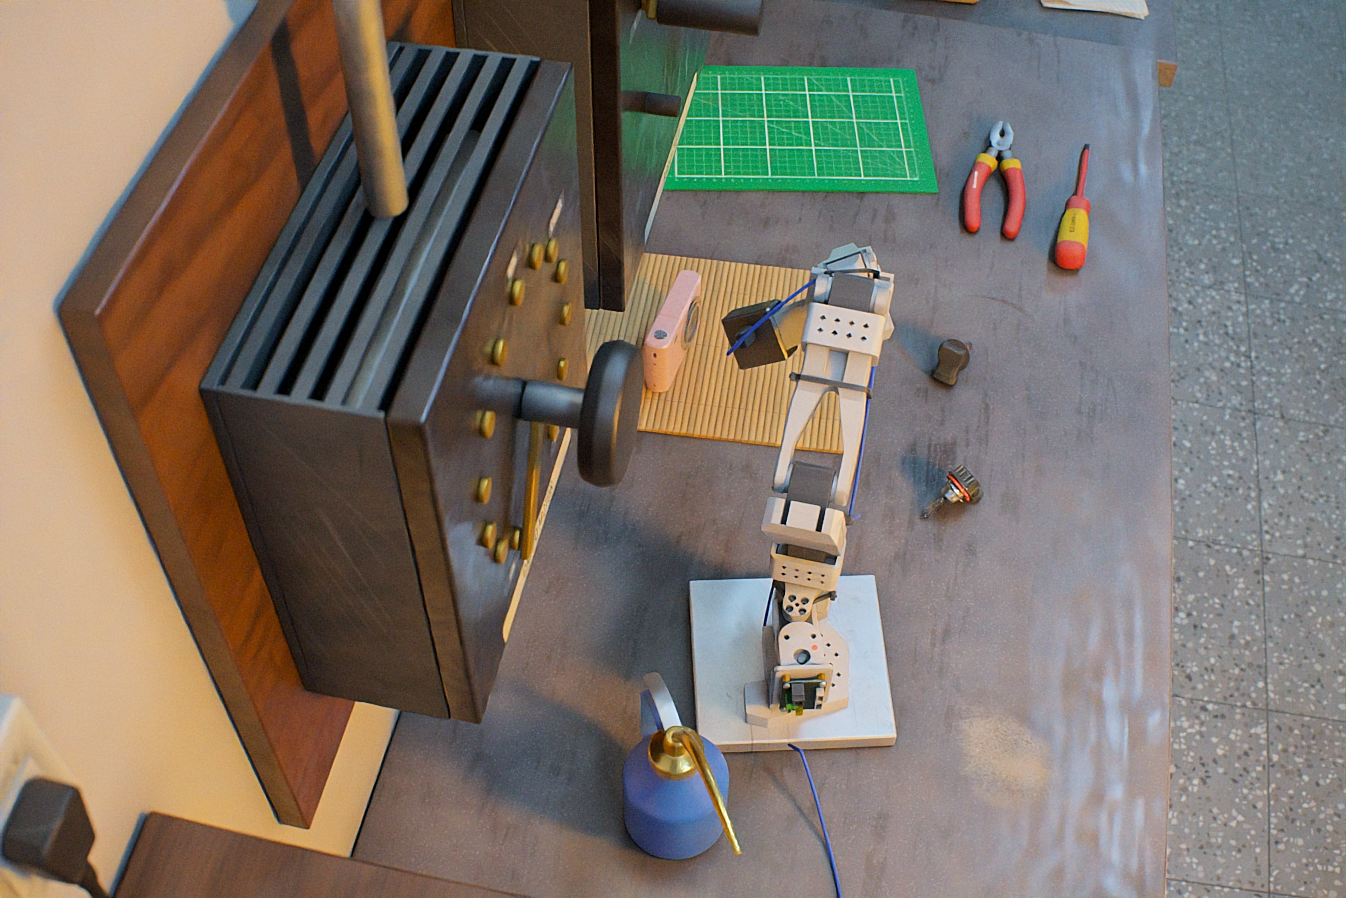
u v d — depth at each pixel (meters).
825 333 1.041
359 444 0.709
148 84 0.643
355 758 1.117
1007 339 1.481
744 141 1.665
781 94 1.720
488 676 0.901
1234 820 2.060
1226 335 2.666
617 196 1.085
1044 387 1.441
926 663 1.246
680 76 1.256
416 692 0.887
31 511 0.604
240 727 0.862
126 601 0.705
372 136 0.734
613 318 1.489
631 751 1.116
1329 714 2.167
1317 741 2.138
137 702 0.732
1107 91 1.741
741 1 0.994
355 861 0.736
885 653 1.253
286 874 0.730
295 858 0.736
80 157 0.597
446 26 0.979
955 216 1.594
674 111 1.106
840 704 1.195
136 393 0.638
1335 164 2.986
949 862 1.132
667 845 1.112
